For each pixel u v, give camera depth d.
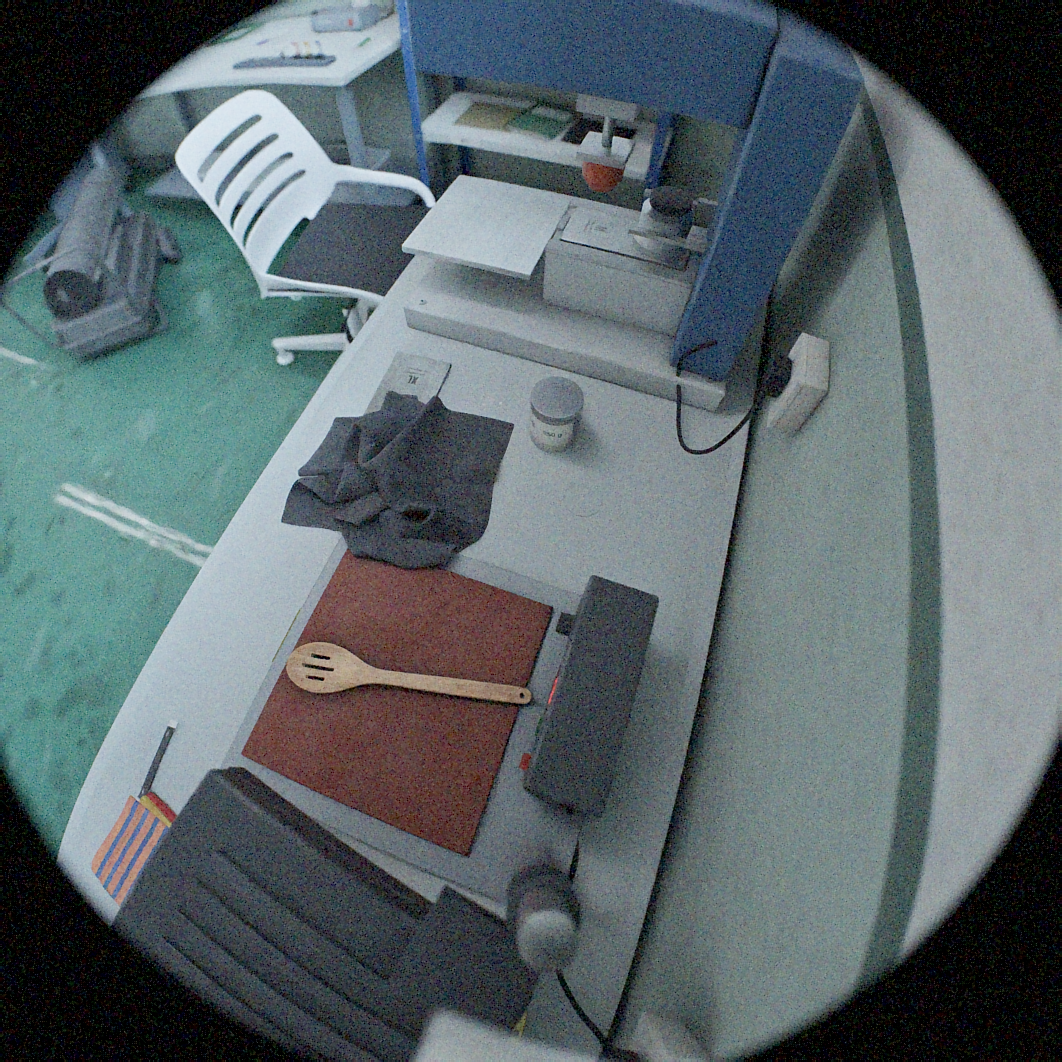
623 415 0.810
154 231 2.048
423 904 0.391
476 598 0.644
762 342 0.939
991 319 0.270
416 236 0.804
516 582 0.661
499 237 0.805
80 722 1.300
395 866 0.531
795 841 0.319
